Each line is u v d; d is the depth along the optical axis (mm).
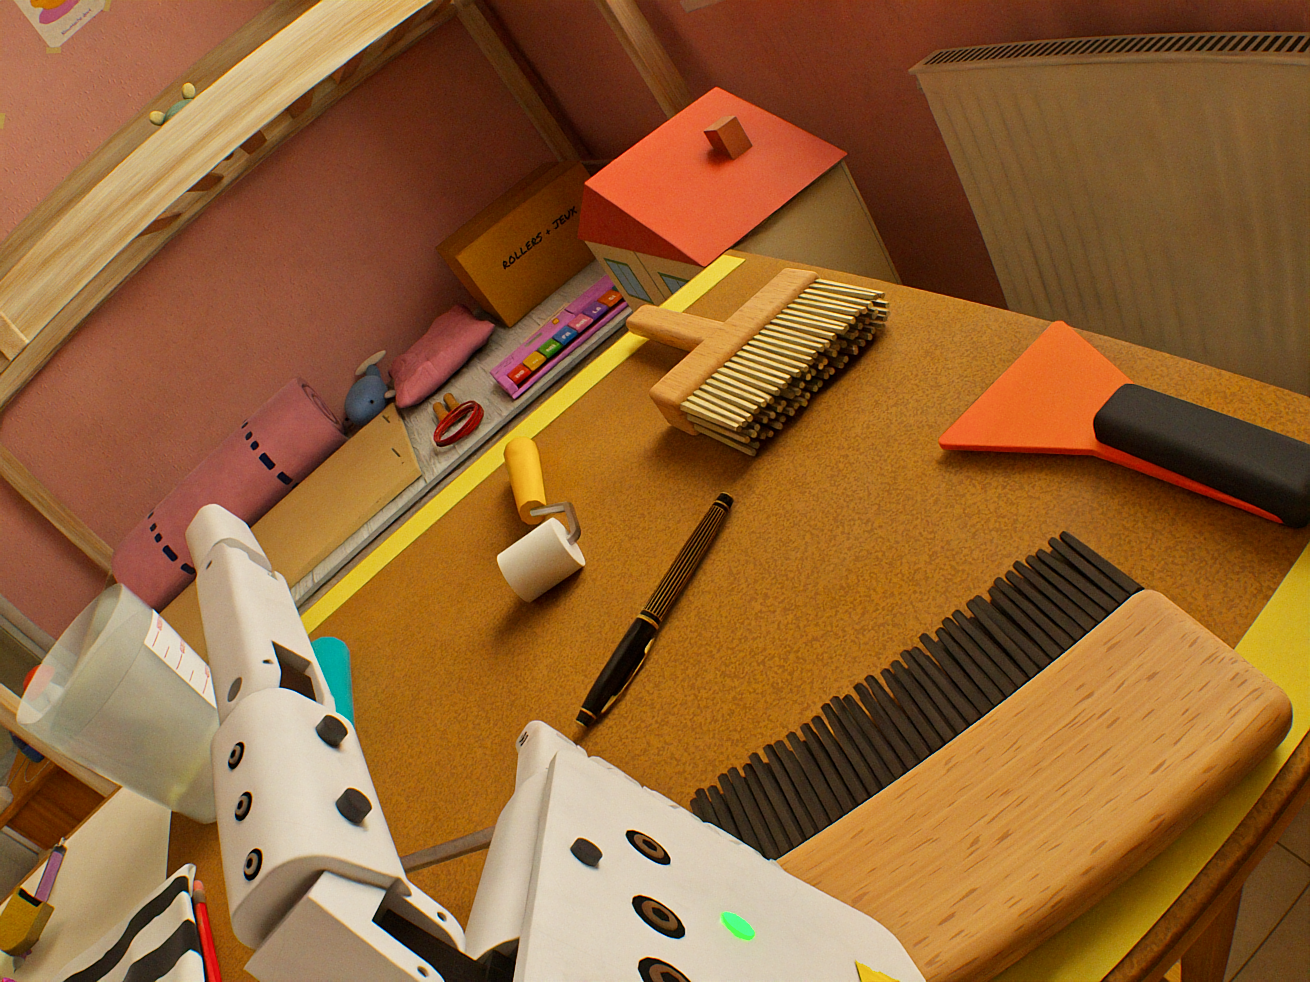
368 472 1852
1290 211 613
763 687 320
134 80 1856
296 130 2057
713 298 612
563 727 366
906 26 1004
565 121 2428
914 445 373
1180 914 173
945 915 193
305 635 124
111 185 1179
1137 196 781
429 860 312
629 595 411
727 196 1059
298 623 127
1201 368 300
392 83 2172
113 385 2112
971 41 928
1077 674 223
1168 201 750
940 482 346
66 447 2100
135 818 530
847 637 315
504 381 1731
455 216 2394
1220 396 285
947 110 947
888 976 115
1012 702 231
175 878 410
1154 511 270
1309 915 630
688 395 470
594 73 1983
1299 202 601
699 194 1076
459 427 1793
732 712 319
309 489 2027
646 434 518
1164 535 260
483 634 456
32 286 1170
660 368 575
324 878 72
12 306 1163
